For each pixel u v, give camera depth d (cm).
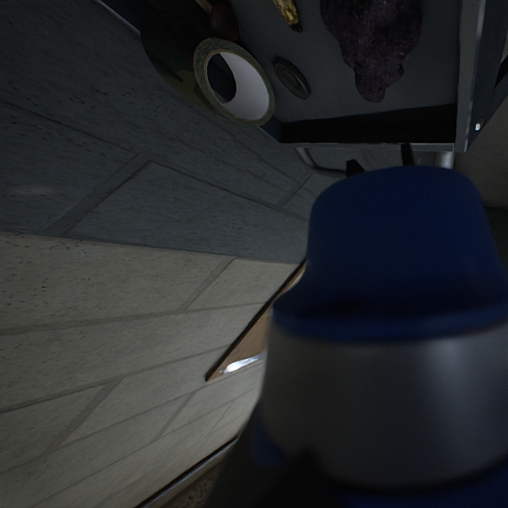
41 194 20.0
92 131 20.6
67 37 17.4
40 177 19.5
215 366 49.8
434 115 16.7
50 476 32.8
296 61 17.1
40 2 15.9
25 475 30.1
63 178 20.5
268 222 41.8
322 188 49.1
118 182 23.5
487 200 141.1
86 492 39.1
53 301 24.0
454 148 15.8
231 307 45.1
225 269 39.3
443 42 11.2
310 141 27.1
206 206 31.6
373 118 20.5
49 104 18.2
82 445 34.4
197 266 35.0
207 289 38.4
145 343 34.4
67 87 18.4
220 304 42.3
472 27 7.9
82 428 33.1
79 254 23.8
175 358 40.2
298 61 17.0
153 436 45.3
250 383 65.7
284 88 21.7
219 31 14.7
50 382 27.3
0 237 19.4
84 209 22.6
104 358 30.8
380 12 8.9
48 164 19.5
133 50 20.1
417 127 18.3
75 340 27.2
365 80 12.0
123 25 19.1
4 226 19.3
